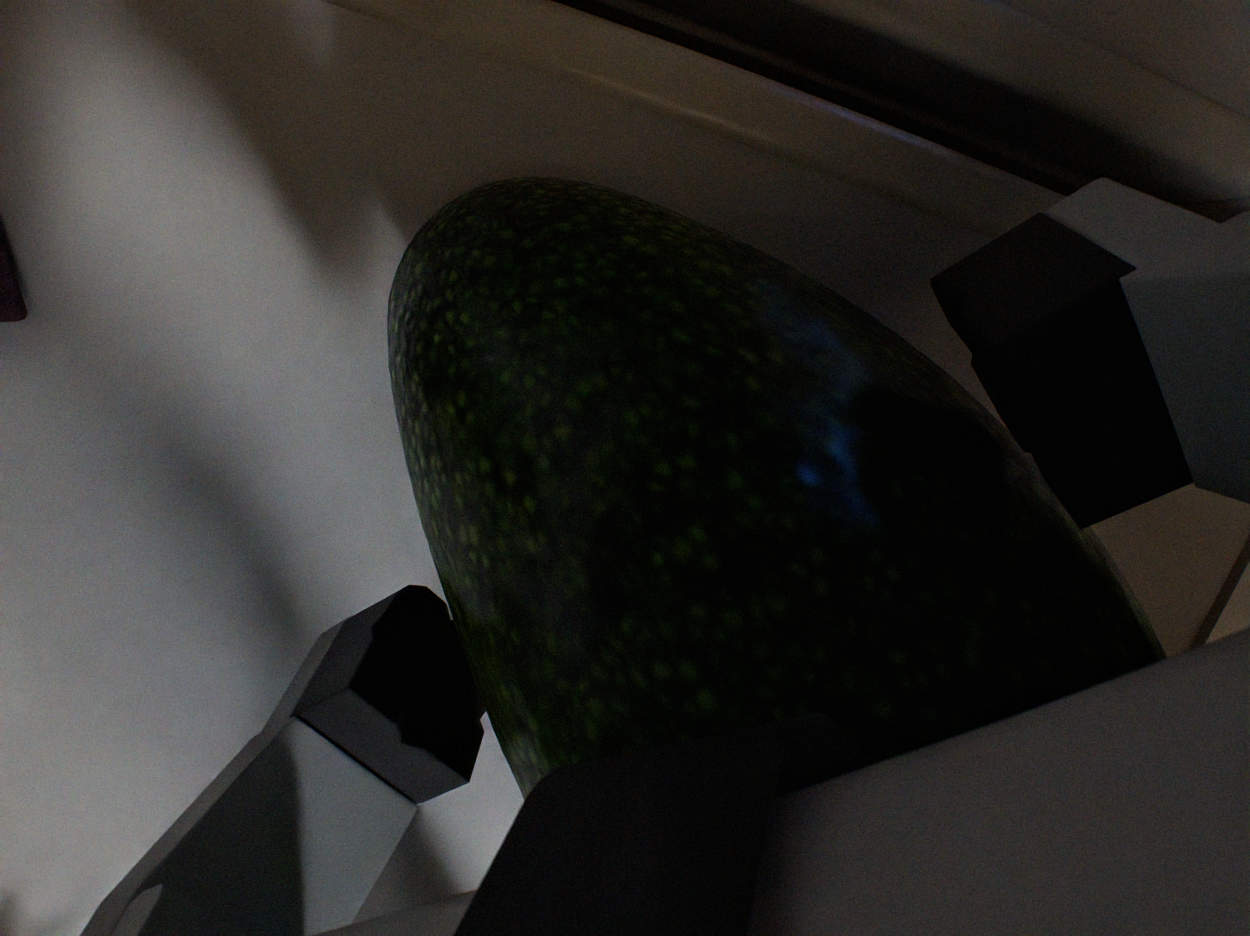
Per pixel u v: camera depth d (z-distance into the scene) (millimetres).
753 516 53
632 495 56
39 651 122
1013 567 53
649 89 101
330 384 112
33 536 117
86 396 111
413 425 73
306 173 104
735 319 61
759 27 114
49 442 113
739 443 55
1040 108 107
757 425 55
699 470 55
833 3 100
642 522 55
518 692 61
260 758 68
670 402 57
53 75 100
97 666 123
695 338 60
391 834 75
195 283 108
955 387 67
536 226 71
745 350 59
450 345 69
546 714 58
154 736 127
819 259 109
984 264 52
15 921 137
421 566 119
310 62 100
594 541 56
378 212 106
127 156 103
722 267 67
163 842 64
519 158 104
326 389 112
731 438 55
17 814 131
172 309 108
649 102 102
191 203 105
